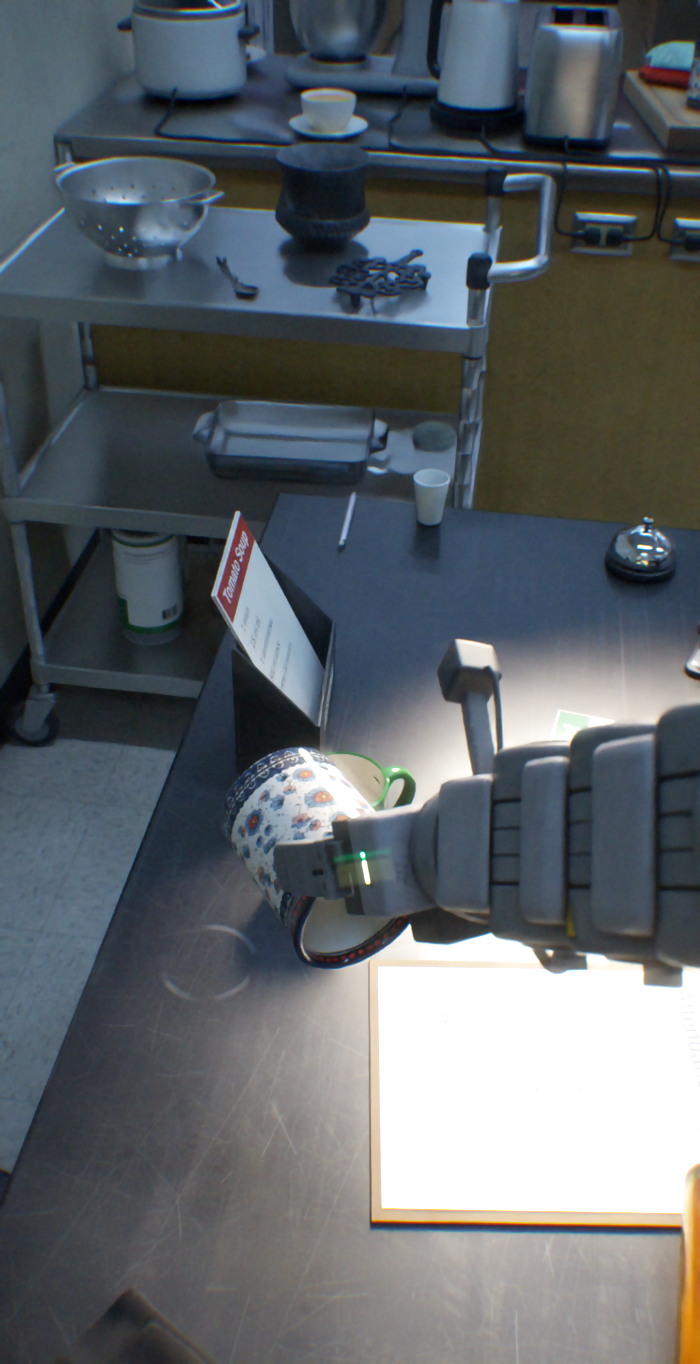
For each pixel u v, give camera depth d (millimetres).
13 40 2133
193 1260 839
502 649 1389
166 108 2501
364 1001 1009
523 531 1588
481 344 1808
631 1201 874
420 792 1204
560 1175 889
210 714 1290
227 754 1241
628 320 2425
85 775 2342
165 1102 933
